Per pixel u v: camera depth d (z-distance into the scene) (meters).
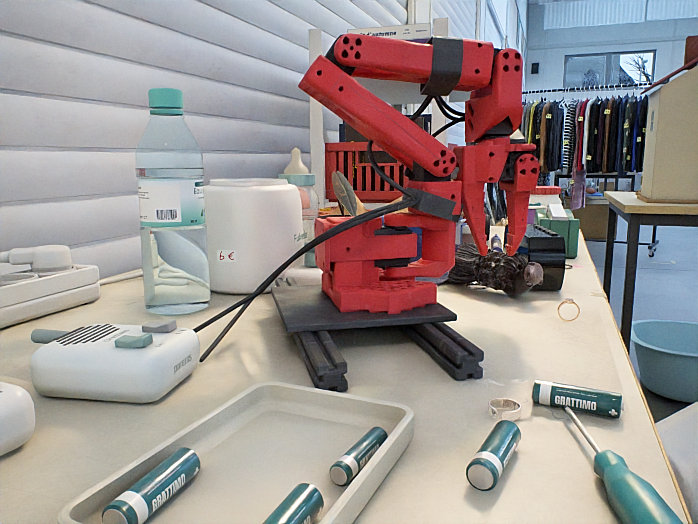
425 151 0.466
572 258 0.858
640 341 2.132
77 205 0.911
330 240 0.471
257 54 1.440
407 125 0.459
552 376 0.397
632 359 2.563
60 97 0.884
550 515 0.243
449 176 0.491
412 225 0.497
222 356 0.441
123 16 0.986
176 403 0.357
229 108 1.324
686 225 1.790
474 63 0.467
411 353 0.446
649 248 5.143
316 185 1.454
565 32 12.413
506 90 0.475
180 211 0.533
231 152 1.362
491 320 0.535
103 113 0.951
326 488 0.257
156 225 0.532
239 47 1.356
